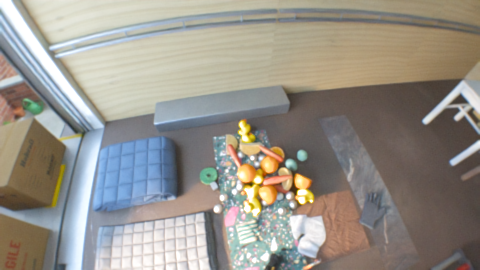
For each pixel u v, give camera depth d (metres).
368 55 1.337
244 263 0.887
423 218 0.976
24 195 0.838
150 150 1.100
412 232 0.937
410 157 1.210
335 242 0.933
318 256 0.899
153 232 0.942
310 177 1.140
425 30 1.197
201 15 0.913
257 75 1.328
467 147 1.254
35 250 0.798
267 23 1.032
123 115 1.367
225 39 1.068
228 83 1.338
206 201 1.060
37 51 0.790
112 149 1.103
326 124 1.361
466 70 1.681
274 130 1.330
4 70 2.330
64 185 1.084
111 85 1.141
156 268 0.850
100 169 1.034
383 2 0.998
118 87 1.166
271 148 1.152
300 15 1.020
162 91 1.275
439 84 1.692
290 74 1.374
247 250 0.921
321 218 1.002
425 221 0.965
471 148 1.019
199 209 1.035
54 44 0.828
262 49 1.167
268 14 0.990
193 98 1.357
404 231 0.942
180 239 0.929
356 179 1.127
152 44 0.998
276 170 1.163
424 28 1.181
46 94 0.992
